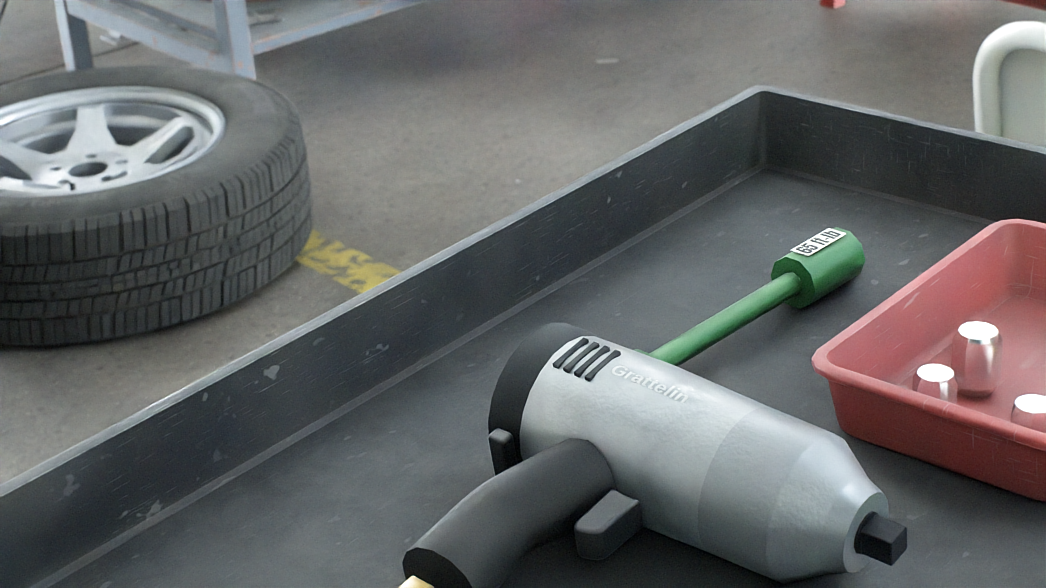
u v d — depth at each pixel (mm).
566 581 793
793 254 997
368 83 3827
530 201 3252
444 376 958
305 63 3958
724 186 1156
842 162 1145
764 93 1163
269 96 3154
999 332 961
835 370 860
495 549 764
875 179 1133
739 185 1153
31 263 2767
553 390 814
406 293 955
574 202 1045
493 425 831
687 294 1025
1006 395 904
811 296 993
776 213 1113
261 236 2929
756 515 752
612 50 3924
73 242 2759
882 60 3780
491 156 3443
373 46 4032
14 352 2854
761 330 983
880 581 781
